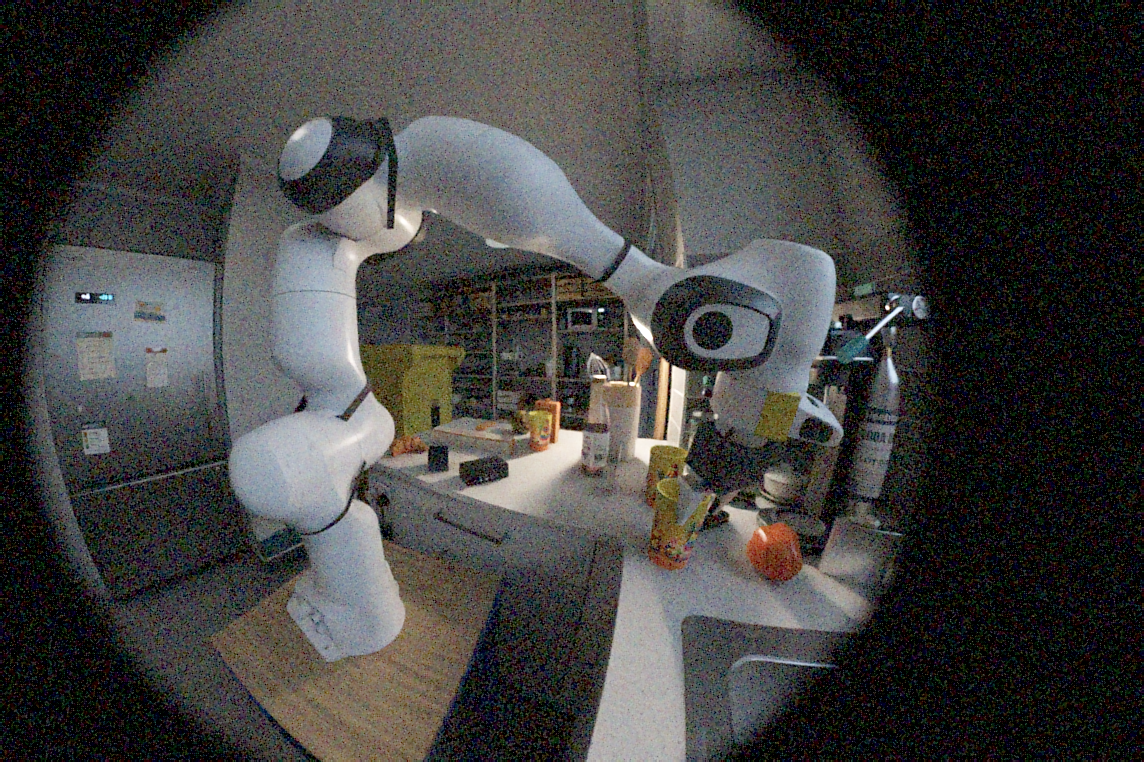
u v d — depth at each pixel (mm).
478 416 4345
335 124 161
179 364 881
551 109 913
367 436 316
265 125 817
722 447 212
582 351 3369
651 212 1153
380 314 5256
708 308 159
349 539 273
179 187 997
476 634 319
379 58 630
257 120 773
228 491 1063
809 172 364
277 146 972
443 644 299
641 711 125
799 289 128
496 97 862
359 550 284
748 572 242
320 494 229
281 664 221
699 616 202
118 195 769
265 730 356
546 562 485
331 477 242
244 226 1059
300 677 211
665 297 186
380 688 221
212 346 1015
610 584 412
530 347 3765
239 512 1103
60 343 443
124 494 635
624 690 147
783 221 435
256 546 1022
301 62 570
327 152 163
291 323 241
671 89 513
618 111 865
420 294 4796
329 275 259
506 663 567
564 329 3028
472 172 190
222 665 504
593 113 904
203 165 915
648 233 1449
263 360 1242
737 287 150
